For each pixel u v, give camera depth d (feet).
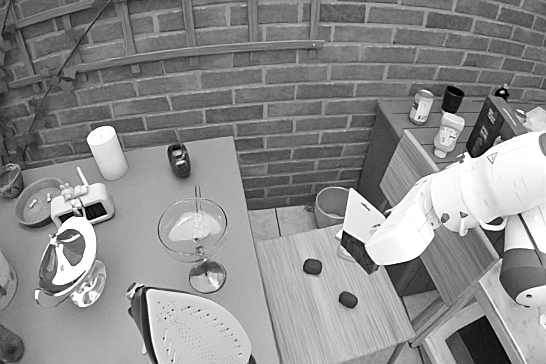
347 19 3.305
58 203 2.040
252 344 1.713
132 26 3.041
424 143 3.477
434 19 3.350
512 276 1.072
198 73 3.576
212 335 1.150
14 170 2.452
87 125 3.809
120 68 3.350
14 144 3.754
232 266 2.047
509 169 1.041
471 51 3.697
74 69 3.118
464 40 3.565
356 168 5.023
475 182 1.186
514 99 4.341
